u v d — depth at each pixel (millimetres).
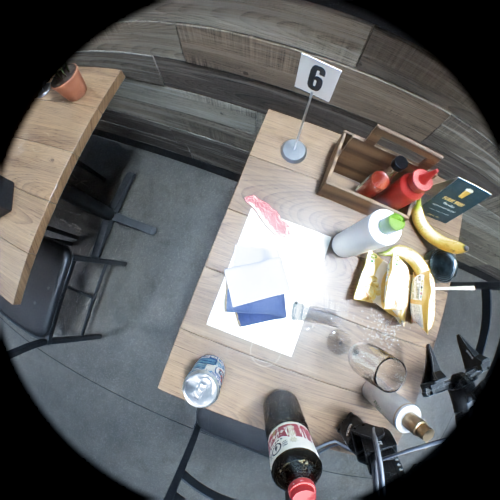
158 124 1038
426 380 422
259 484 1128
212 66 615
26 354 1204
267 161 588
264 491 1121
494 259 1003
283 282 517
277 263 521
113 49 632
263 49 513
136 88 818
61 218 1328
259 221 564
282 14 414
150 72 708
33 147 592
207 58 591
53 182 575
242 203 571
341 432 477
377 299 496
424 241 563
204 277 544
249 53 537
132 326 1246
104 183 1361
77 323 1242
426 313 407
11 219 560
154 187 1359
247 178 580
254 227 562
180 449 1153
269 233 560
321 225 565
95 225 1323
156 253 1304
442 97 444
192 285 1282
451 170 641
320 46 460
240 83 650
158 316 1256
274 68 558
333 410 505
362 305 539
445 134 534
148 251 1305
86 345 1225
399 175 481
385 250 558
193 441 709
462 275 1306
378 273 503
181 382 510
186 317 531
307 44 467
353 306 539
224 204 1349
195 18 477
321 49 467
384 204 515
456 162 602
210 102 777
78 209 1336
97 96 615
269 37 480
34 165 583
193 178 1369
